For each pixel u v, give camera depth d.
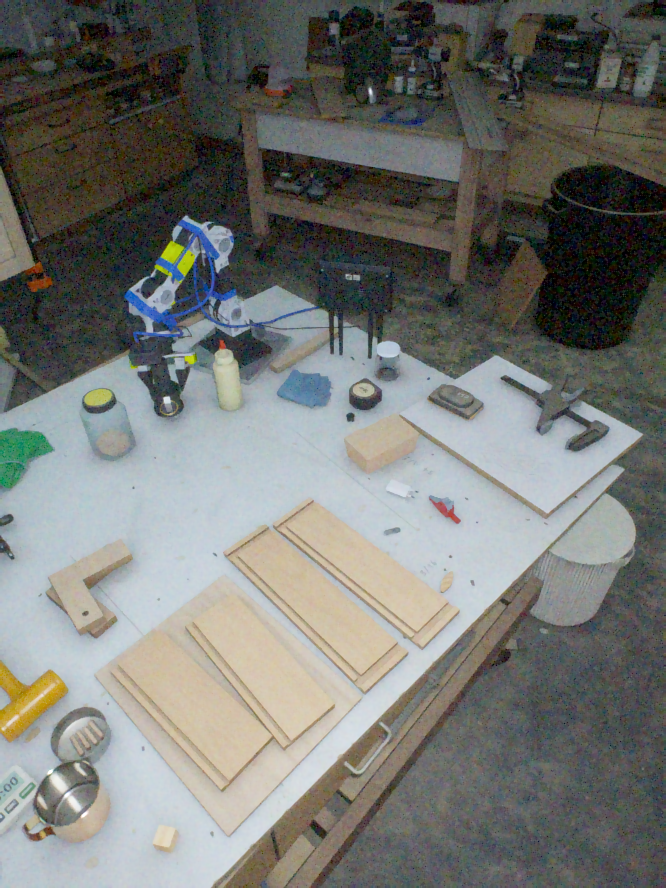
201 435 1.609
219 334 1.810
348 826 1.409
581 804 1.657
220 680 1.128
